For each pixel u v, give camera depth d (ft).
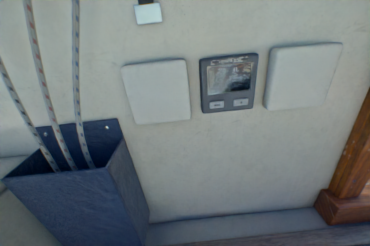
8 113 1.111
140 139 1.267
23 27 0.876
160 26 0.903
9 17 0.851
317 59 0.932
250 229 1.666
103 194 1.051
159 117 1.067
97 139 1.225
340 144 1.388
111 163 1.003
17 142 1.228
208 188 1.586
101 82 1.038
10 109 1.098
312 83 1.001
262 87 1.105
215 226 1.725
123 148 1.206
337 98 1.173
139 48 0.952
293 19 0.916
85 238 1.295
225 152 1.372
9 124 1.152
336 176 1.530
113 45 0.938
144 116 1.058
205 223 1.762
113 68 1.000
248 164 1.453
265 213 1.793
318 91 1.029
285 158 1.438
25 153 1.281
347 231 1.546
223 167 1.457
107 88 1.059
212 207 1.739
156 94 0.989
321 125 1.282
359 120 1.238
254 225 1.696
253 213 1.809
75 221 1.178
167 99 1.008
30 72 0.989
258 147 1.362
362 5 0.899
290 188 1.645
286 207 1.803
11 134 1.192
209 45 0.962
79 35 0.821
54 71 0.992
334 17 0.921
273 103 1.056
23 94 1.052
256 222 1.720
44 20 0.865
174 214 1.769
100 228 1.237
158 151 1.333
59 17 0.861
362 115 1.211
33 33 0.797
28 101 1.077
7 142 1.224
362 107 1.202
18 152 1.273
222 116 1.201
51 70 0.989
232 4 0.869
